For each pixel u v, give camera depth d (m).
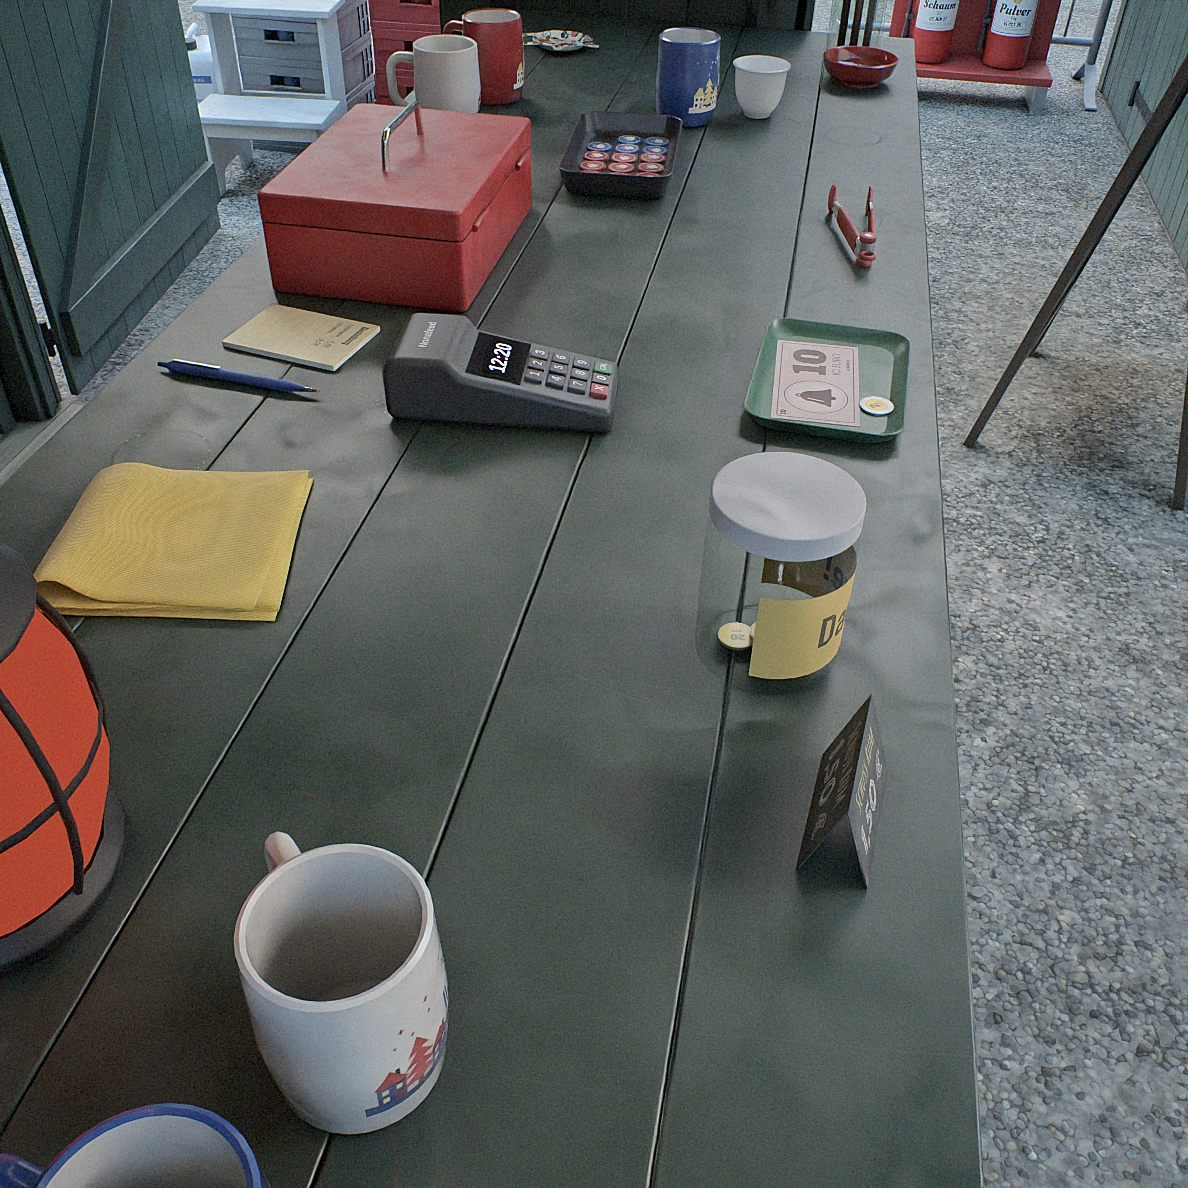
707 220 1.182
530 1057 0.488
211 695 0.647
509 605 0.712
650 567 0.744
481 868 0.562
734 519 0.597
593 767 0.613
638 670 0.671
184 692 0.649
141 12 2.749
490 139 1.089
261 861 0.562
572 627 0.698
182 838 0.571
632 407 0.896
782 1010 0.507
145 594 0.700
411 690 0.653
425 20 3.498
